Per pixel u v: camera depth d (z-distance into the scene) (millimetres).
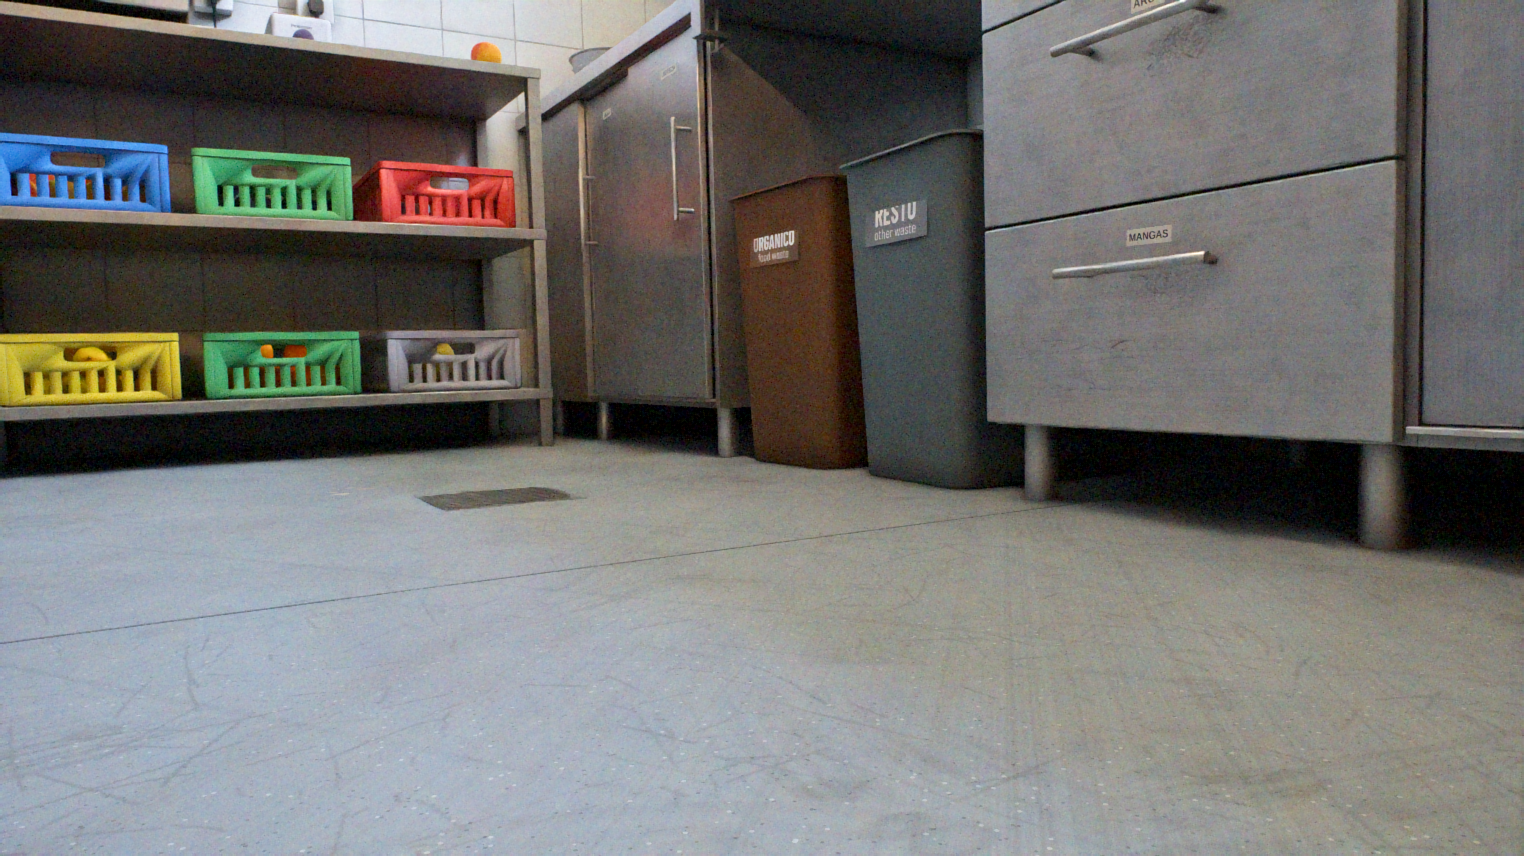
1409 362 912
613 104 2420
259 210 2174
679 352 2139
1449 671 597
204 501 1563
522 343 2947
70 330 2402
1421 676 589
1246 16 1007
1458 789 439
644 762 492
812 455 1807
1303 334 974
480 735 534
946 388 1471
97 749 528
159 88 2440
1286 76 975
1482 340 862
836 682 606
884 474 1632
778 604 805
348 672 652
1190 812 423
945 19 2043
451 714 567
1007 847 397
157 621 802
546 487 1620
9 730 560
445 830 425
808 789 456
